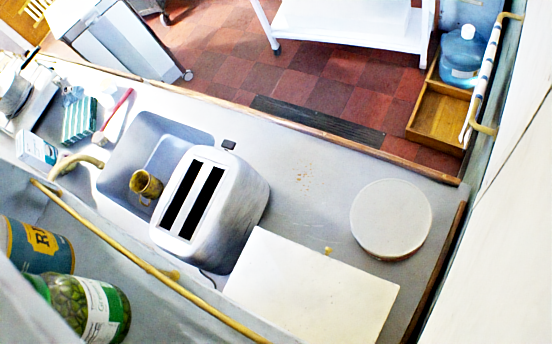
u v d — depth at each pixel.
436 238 0.757
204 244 0.717
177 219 0.750
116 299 0.385
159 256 0.423
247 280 0.689
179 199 0.797
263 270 0.687
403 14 1.707
